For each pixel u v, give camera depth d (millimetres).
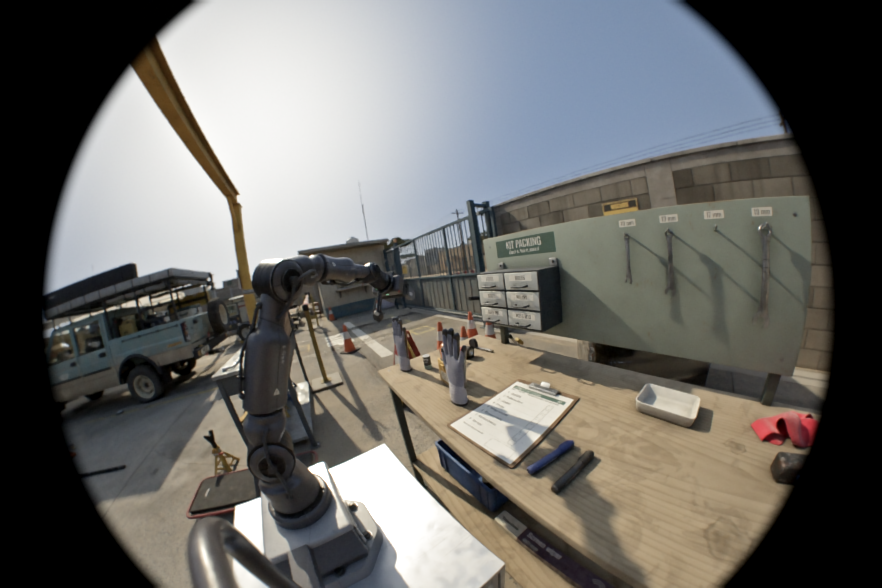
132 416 1795
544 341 3098
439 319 5506
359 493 535
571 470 357
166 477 998
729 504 155
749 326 299
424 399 756
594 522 253
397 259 7619
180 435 1584
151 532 523
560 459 408
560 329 827
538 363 866
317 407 2221
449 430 581
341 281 498
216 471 1174
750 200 245
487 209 3766
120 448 1120
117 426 1478
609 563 181
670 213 424
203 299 3967
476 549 353
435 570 316
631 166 1933
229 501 883
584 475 351
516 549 579
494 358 992
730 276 328
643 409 446
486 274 922
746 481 165
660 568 139
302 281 354
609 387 600
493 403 663
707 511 171
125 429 1464
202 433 1675
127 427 1515
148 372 2304
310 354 4185
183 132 813
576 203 2691
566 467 383
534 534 602
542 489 350
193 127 933
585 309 722
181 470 1121
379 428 1805
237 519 394
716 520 149
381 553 359
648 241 496
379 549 366
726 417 309
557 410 564
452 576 300
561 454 413
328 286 8057
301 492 302
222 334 4101
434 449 1201
